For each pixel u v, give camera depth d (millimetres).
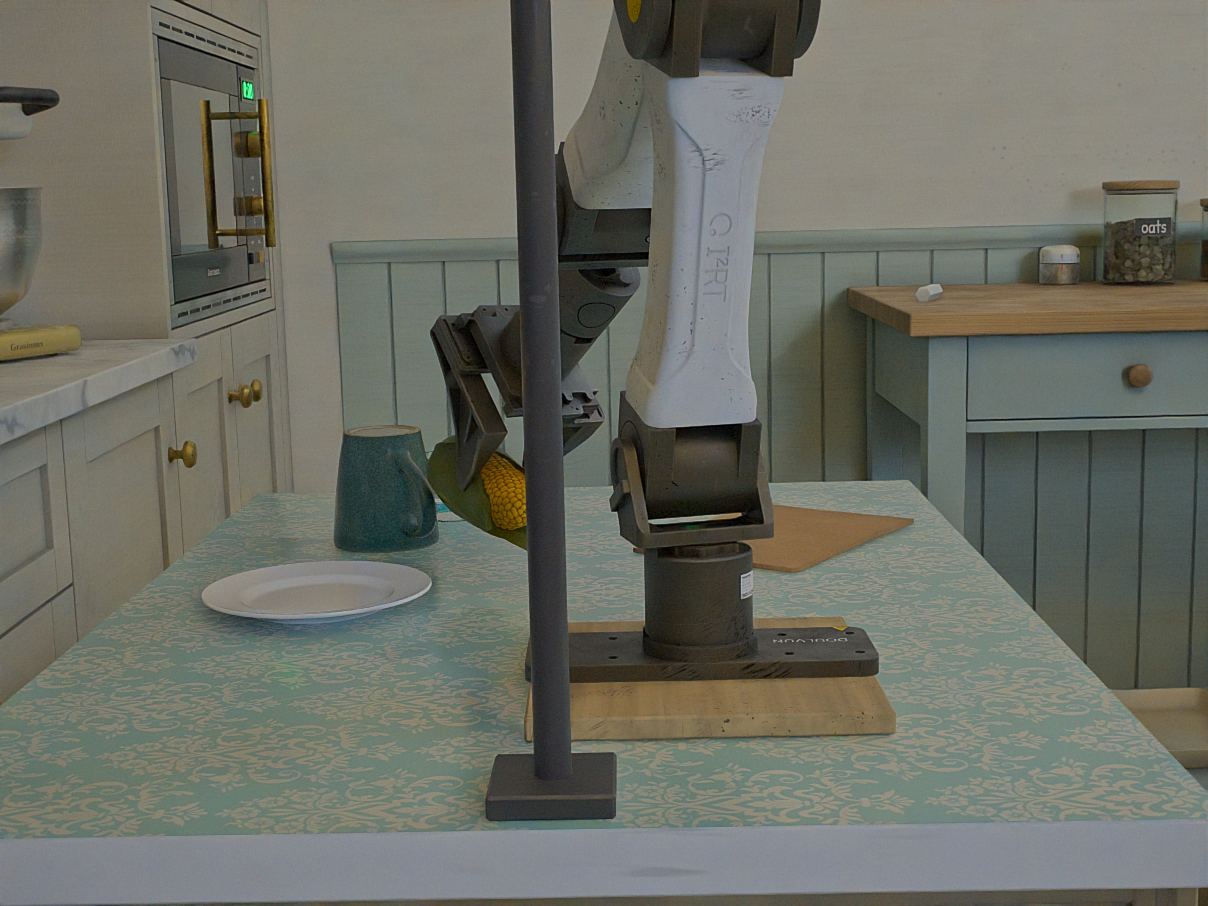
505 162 2719
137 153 1998
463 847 747
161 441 1987
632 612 1123
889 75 2696
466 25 2684
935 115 2706
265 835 749
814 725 860
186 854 750
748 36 837
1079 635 2838
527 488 756
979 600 1133
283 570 1217
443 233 2737
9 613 1476
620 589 1188
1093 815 747
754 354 2761
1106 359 2204
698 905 761
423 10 2680
